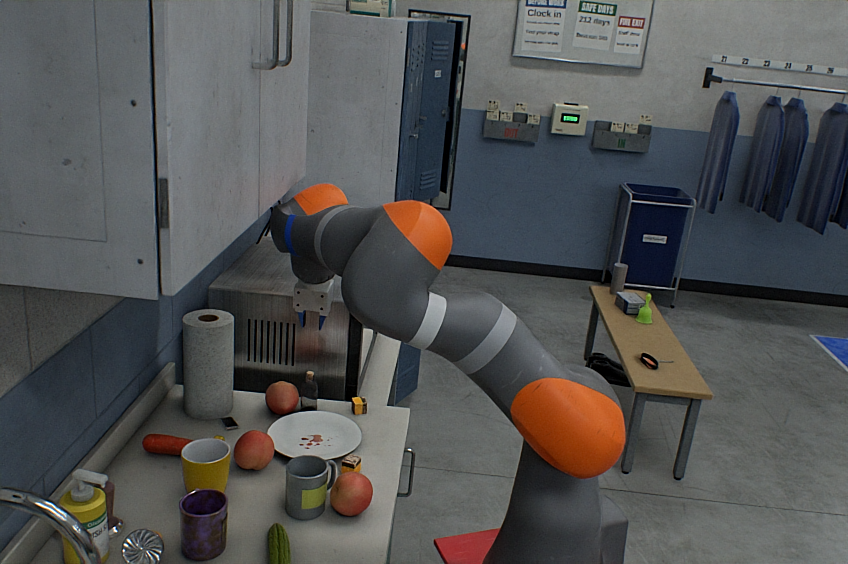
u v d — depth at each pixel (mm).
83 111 885
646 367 3417
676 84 5476
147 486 1509
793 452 3747
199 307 2083
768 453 3714
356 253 1235
